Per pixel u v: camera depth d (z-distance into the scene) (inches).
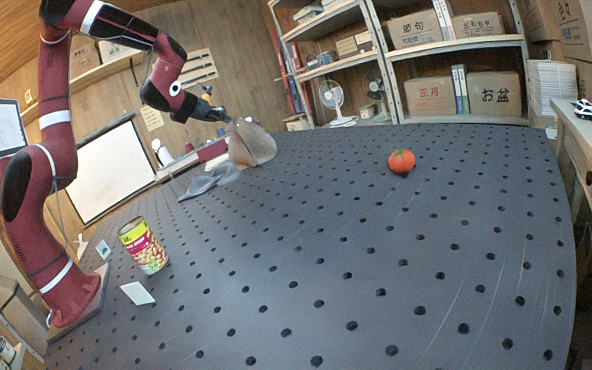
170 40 18.38
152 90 19.81
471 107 39.87
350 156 24.71
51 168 11.62
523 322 4.10
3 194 6.44
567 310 2.89
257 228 17.22
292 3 65.25
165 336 9.18
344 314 8.35
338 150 27.94
